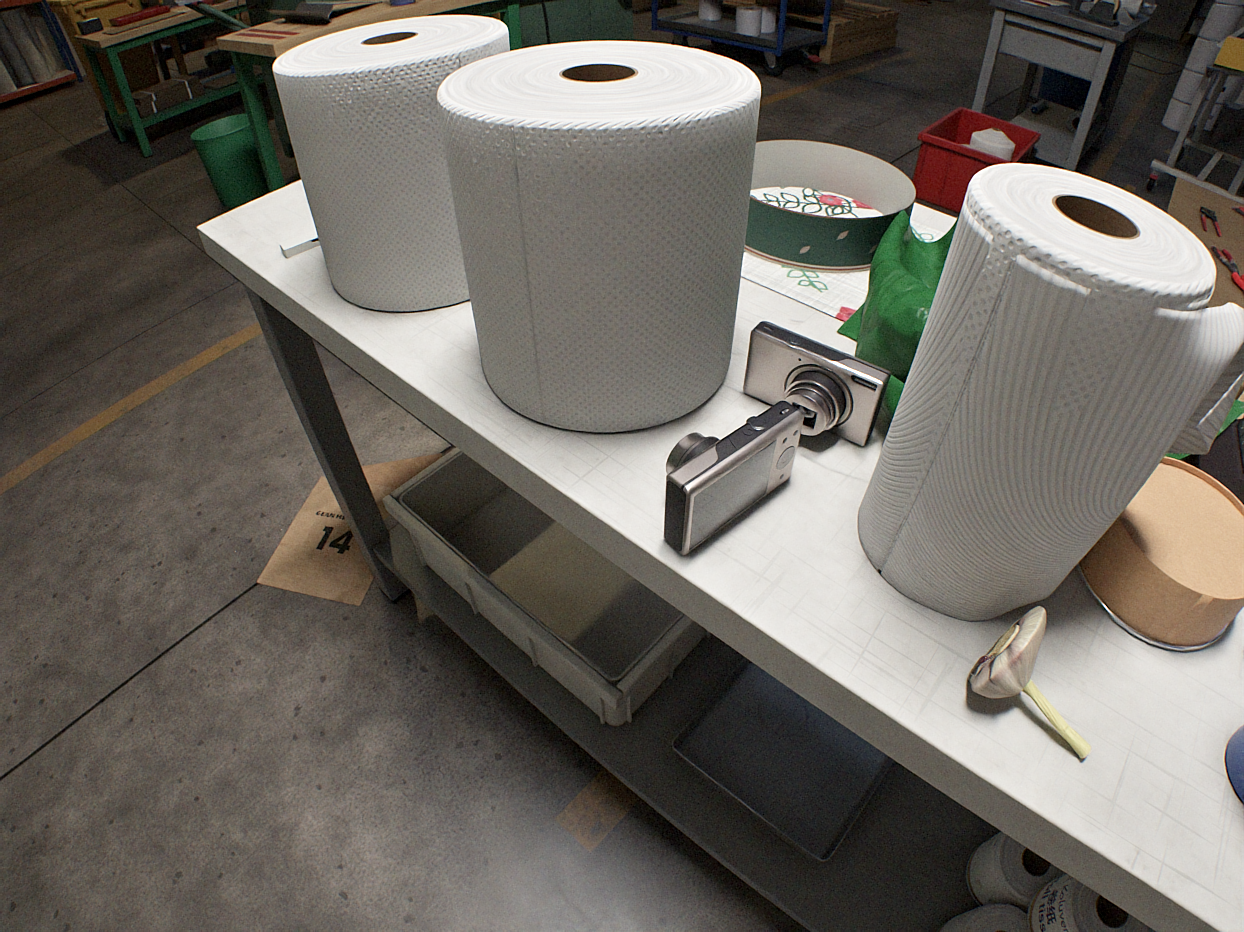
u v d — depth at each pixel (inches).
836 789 34.20
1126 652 13.43
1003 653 12.07
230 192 102.66
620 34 129.27
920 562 13.87
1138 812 10.88
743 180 15.24
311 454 62.44
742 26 151.24
